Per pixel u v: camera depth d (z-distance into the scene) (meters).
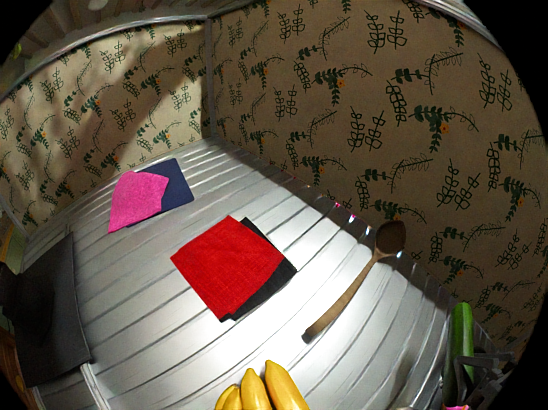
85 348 0.166
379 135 0.301
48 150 0.302
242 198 0.485
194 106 0.651
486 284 0.160
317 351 0.235
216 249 0.357
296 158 0.520
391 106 0.246
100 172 0.520
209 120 0.742
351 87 0.287
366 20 0.157
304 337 0.253
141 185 0.435
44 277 0.223
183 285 0.312
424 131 0.217
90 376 0.137
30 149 0.231
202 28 0.422
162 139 0.646
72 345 0.158
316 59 0.299
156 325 0.252
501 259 0.120
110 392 0.138
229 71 0.514
